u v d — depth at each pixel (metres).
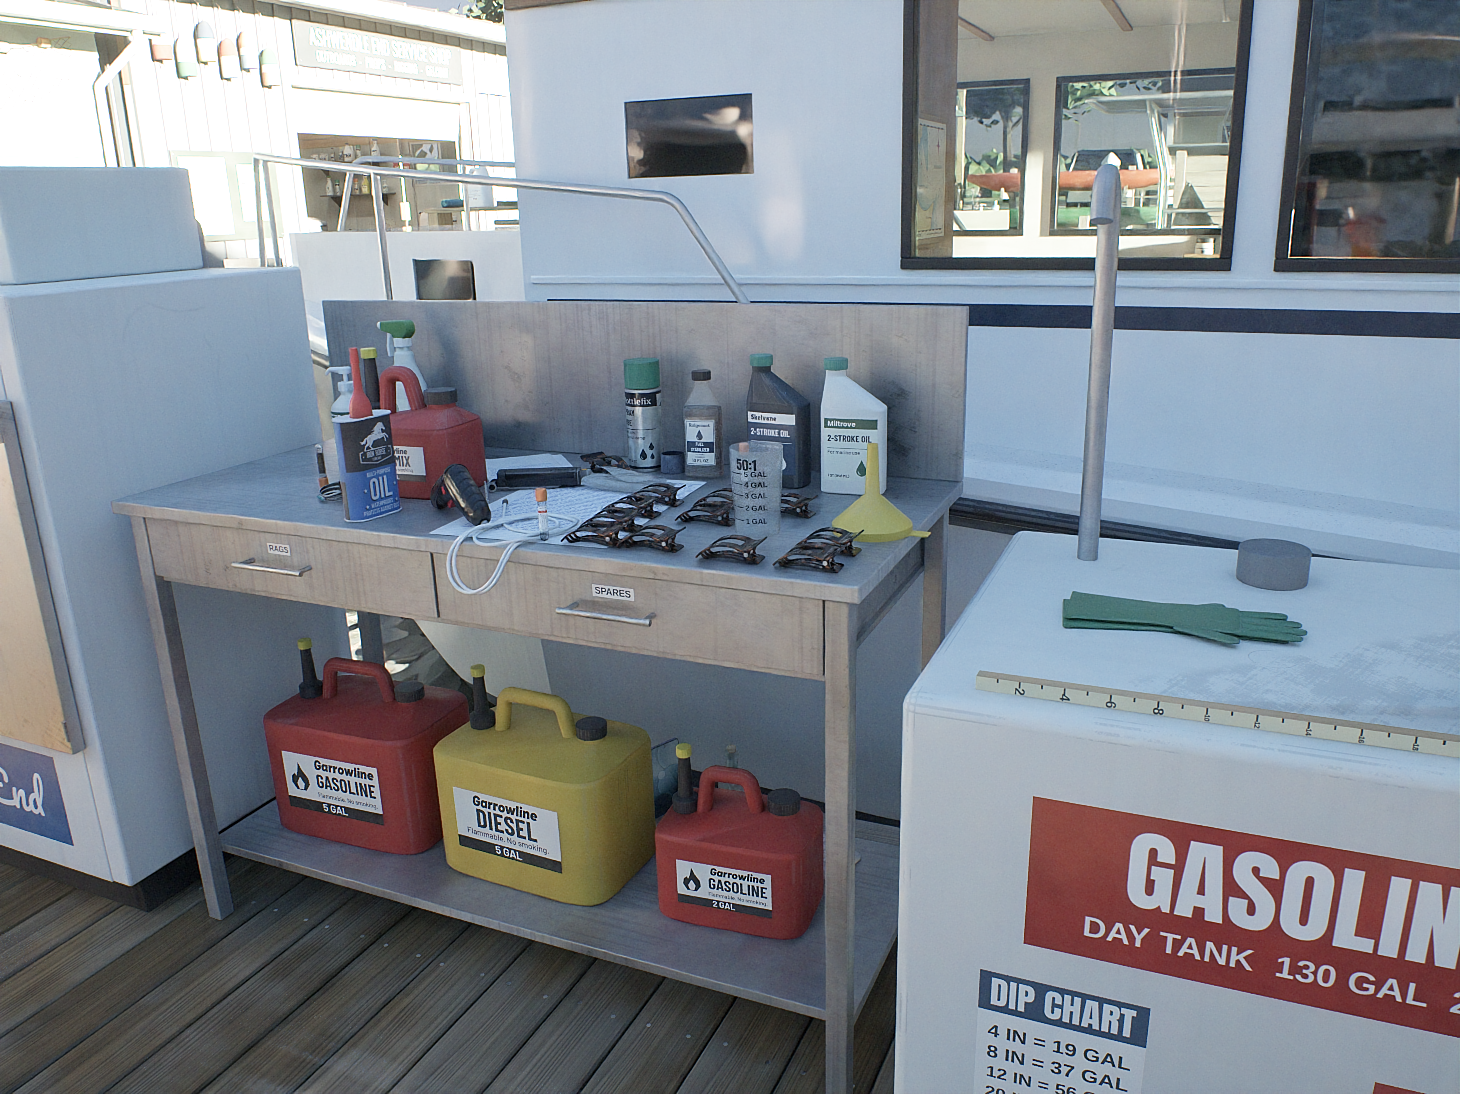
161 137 7.903
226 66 8.228
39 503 1.941
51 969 2.081
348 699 2.228
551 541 1.649
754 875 1.849
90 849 2.182
